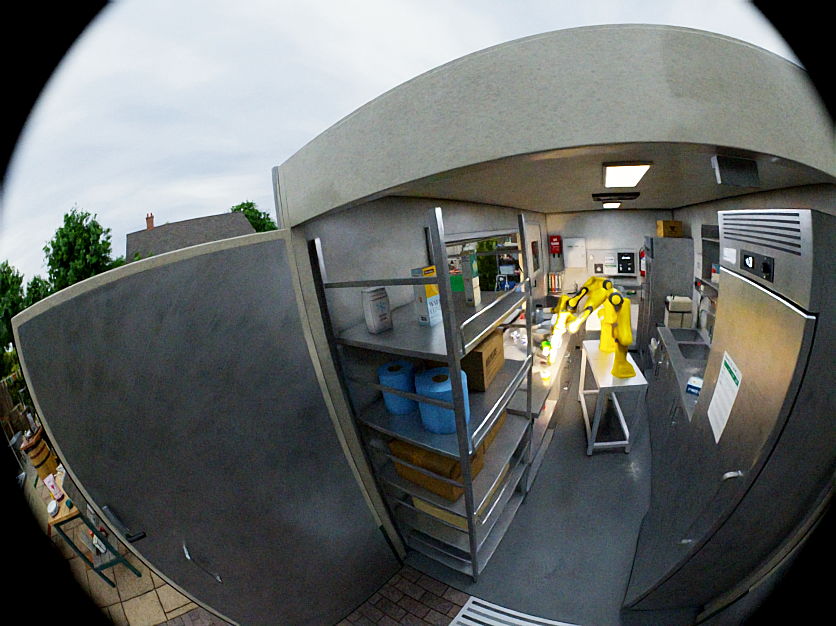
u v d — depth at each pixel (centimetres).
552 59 29.9
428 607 99.0
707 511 42.4
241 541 58.2
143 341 44.3
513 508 158.6
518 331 281.8
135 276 41.9
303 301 85.5
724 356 64.4
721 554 28.6
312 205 73.8
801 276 19.0
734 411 48.8
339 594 87.3
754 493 25.4
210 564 45.1
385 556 115.9
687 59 15.9
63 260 468.1
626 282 366.3
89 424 26.4
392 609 97.8
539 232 378.9
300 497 80.9
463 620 86.9
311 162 69.4
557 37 27.3
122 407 37.0
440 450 87.9
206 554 45.6
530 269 334.9
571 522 141.2
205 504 52.0
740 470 33.7
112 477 28.3
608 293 179.7
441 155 47.6
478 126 41.8
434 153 48.3
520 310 320.2
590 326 383.5
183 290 53.8
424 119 46.9
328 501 90.8
